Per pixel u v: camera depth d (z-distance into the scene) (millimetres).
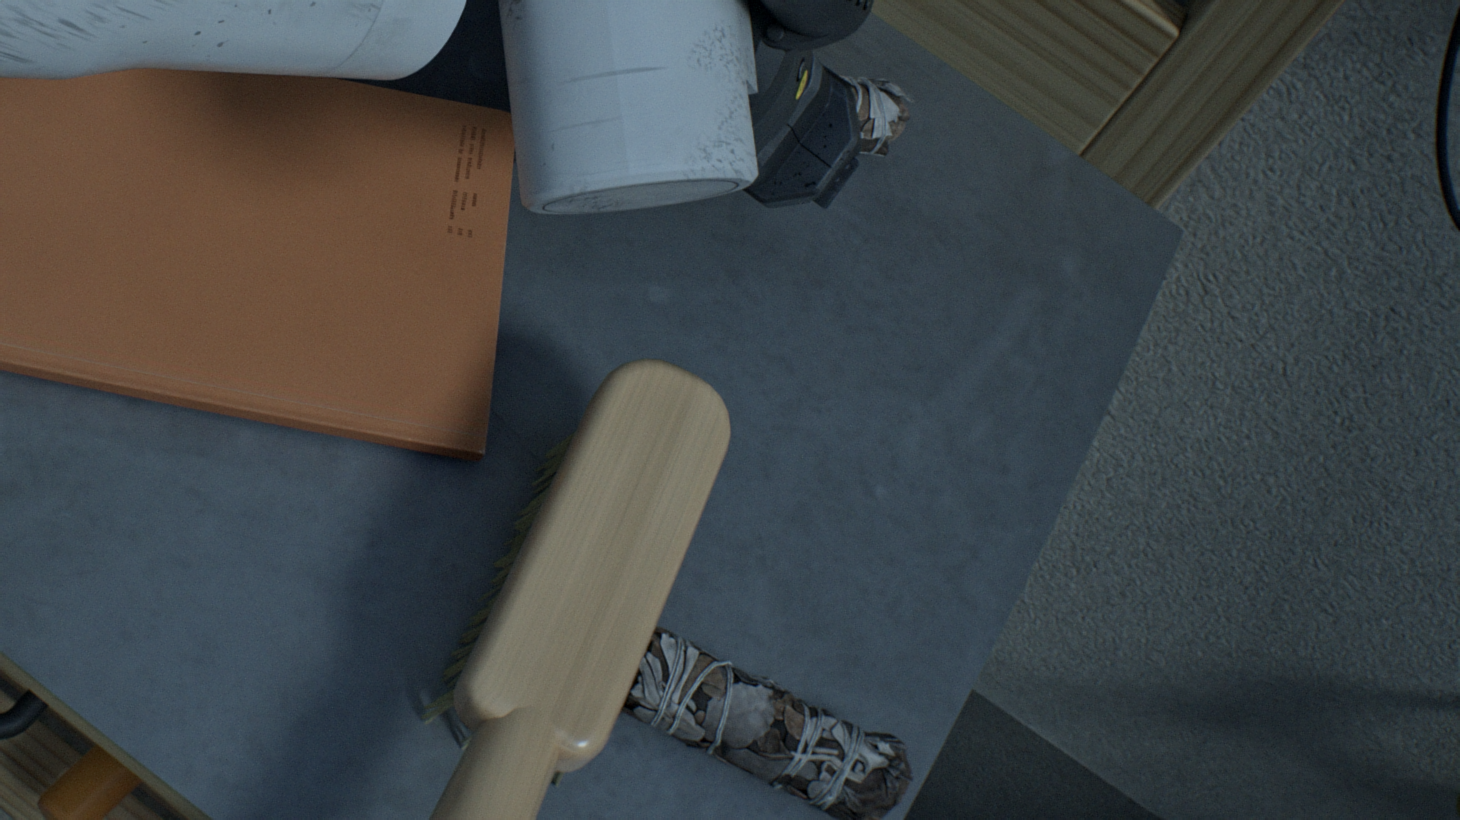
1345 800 1011
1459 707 900
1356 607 906
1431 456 811
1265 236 800
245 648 568
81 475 592
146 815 1094
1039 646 1104
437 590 594
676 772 571
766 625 610
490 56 731
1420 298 762
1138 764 1119
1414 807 974
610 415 566
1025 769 1200
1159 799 1130
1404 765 957
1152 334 884
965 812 1284
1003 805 1247
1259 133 768
